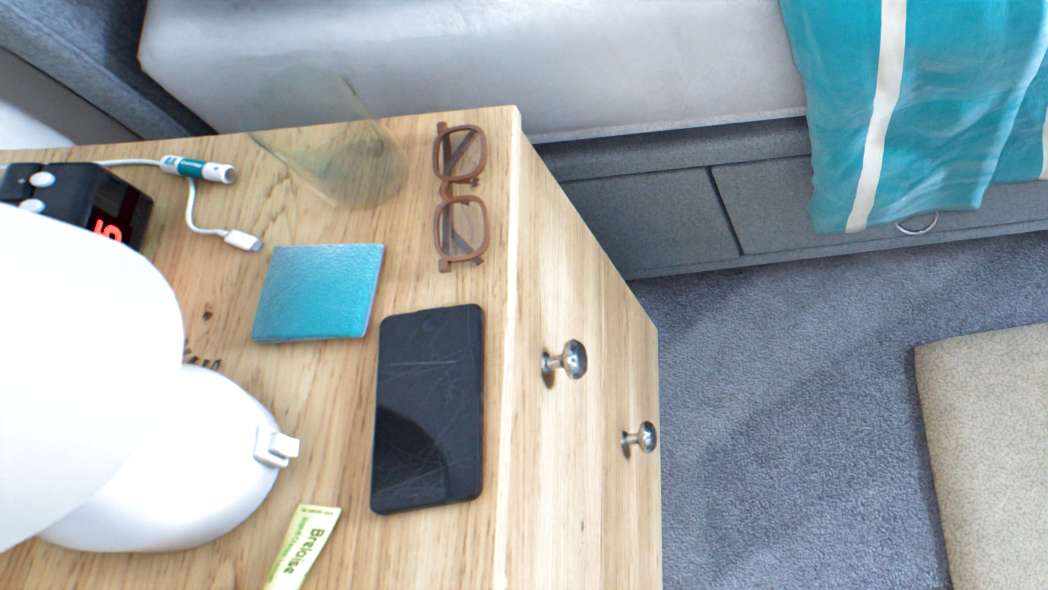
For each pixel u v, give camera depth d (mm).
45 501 521
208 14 849
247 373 748
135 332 543
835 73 863
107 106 880
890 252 1403
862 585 1215
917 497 1259
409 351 745
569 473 872
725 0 872
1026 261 1396
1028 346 1332
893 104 925
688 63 932
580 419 920
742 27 898
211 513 664
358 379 746
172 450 632
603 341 1027
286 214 803
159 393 551
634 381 1129
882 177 1039
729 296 1375
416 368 739
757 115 1026
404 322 754
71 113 928
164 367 555
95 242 562
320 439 727
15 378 491
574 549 862
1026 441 1278
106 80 856
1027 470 1263
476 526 701
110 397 527
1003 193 1244
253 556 693
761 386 1321
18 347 491
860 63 856
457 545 695
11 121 875
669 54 918
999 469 1263
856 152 980
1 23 793
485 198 809
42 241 524
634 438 1050
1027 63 898
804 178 1149
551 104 961
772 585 1216
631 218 1178
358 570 689
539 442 809
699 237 1240
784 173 1134
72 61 832
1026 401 1301
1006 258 1398
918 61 869
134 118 896
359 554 693
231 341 758
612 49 902
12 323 490
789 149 1089
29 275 503
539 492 796
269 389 743
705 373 1329
